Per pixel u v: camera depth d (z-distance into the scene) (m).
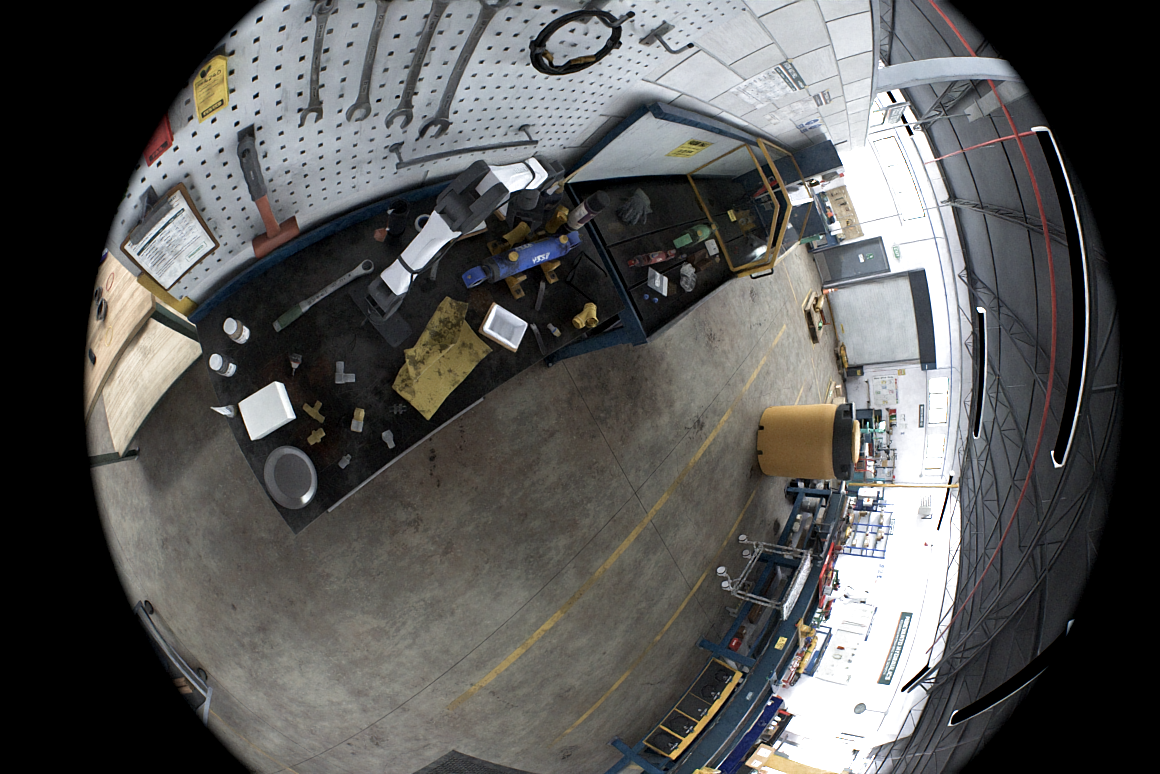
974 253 3.119
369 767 0.632
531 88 0.506
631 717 2.208
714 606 3.082
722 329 3.340
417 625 1.300
